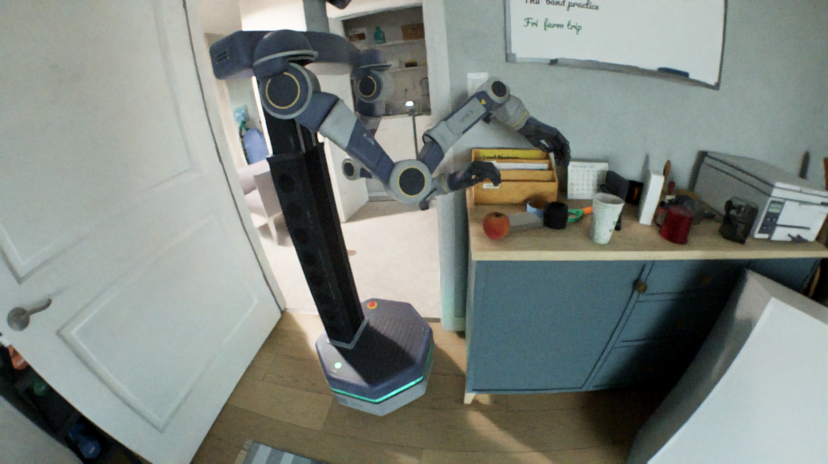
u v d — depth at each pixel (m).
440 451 0.899
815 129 0.465
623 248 0.561
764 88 0.511
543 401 1.011
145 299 0.749
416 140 3.111
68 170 0.458
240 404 1.096
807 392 0.207
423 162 0.542
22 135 0.304
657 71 0.594
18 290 0.321
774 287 0.367
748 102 0.569
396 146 3.030
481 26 0.714
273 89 0.406
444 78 0.813
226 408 1.072
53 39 0.308
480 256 0.624
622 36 0.617
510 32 0.697
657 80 0.664
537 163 0.826
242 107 5.987
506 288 0.690
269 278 1.556
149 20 0.599
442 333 1.423
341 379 0.958
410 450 0.913
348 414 1.064
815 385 0.195
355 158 0.518
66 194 0.461
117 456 0.748
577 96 0.772
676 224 0.534
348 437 0.972
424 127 2.818
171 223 0.869
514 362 0.849
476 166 0.697
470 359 0.857
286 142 0.683
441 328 1.454
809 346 0.219
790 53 0.384
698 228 0.596
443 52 0.767
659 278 0.594
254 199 2.403
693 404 0.456
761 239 0.496
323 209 0.847
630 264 0.583
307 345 1.420
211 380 1.023
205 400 0.968
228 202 1.184
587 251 0.570
